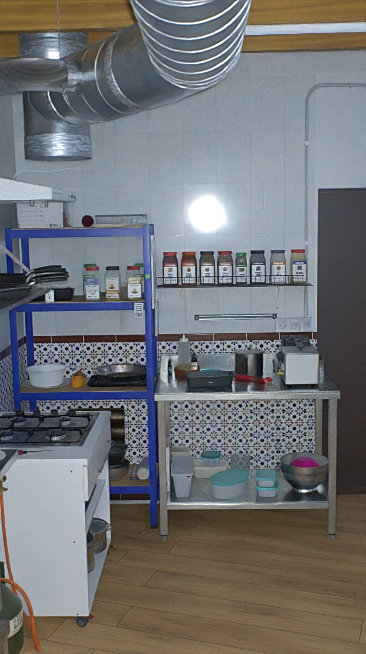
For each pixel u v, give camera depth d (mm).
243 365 4421
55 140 3483
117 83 2805
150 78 2566
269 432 4682
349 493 4825
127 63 2679
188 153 4452
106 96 2930
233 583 3699
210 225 4510
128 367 4585
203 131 4431
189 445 4710
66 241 4550
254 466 4717
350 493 4825
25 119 3550
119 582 3732
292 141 4424
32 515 3233
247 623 3333
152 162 4466
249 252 4526
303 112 4398
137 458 4583
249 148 4437
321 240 4599
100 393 4270
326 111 4397
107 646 3176
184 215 4506
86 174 4489
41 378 4326
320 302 4655
